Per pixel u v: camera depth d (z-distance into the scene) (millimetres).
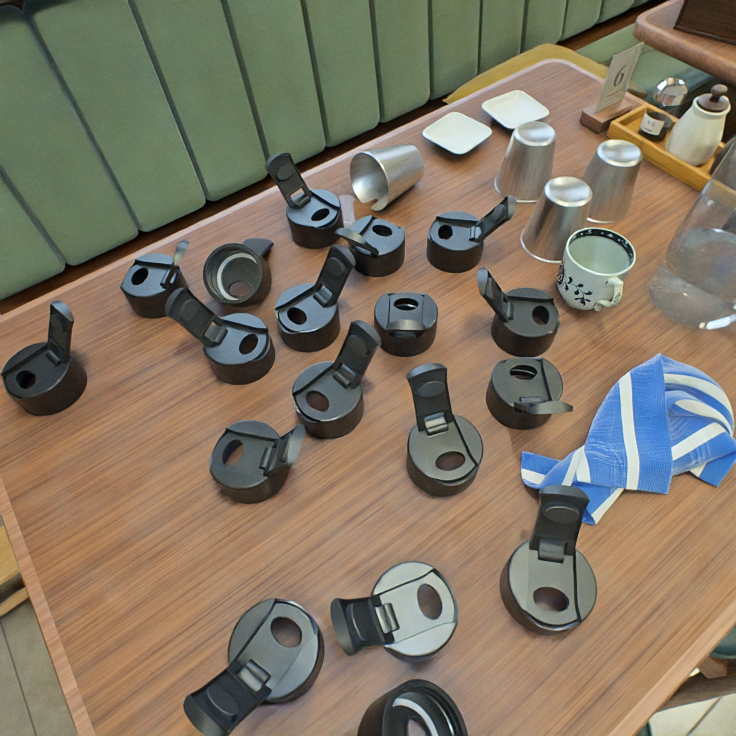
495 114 805
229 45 946
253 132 1067
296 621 408
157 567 464
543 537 423
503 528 474
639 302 610
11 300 1030
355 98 1151
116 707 408
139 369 579
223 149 1046
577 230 617
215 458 484
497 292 558
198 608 445
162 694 412
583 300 576
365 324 498
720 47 908
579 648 421
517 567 419
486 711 400
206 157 1035
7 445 533
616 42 1476
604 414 511
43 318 622
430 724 390
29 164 869
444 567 457
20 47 782
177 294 522
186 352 590
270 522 483
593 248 596
